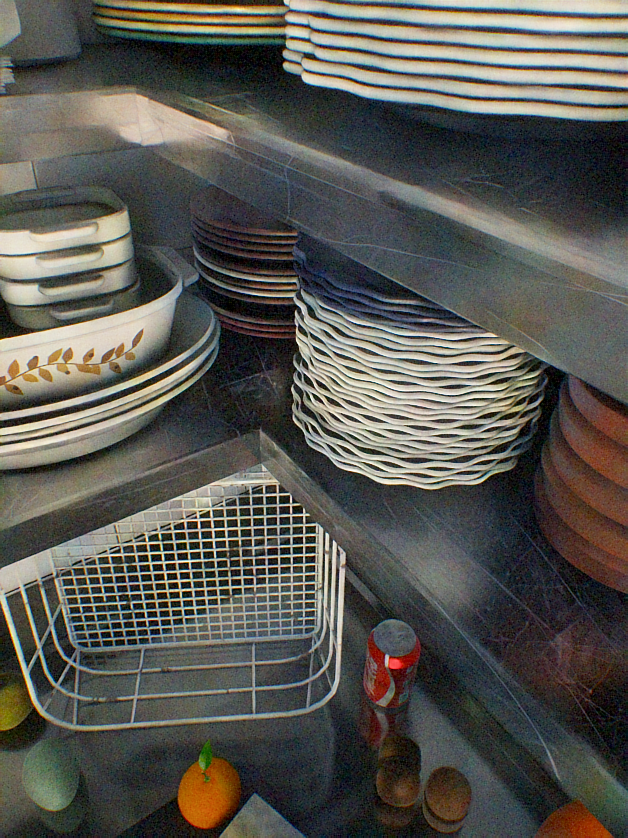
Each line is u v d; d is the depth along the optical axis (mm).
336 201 247
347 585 979
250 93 364
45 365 432
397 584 424
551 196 209
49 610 782
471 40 218
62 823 700
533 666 357
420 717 809
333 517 472
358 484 480
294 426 539
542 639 372
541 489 418
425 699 829
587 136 264
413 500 467
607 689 347
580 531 382
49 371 436
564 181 225
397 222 221
